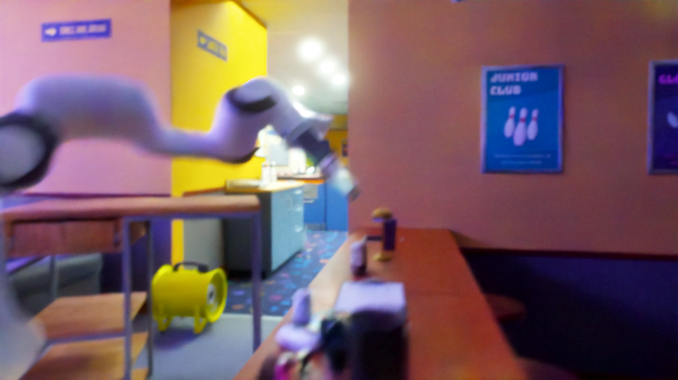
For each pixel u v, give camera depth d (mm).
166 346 2688
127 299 1795
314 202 7068
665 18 2604
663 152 2620
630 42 2641
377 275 1704
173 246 3220
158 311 2863
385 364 677
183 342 2746
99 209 1760
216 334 2871
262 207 4141
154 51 3184
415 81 2868
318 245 5842
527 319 2789
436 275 1704
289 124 872
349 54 2938
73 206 1849
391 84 2895
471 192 2826
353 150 2952
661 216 2639
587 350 2732
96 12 3257
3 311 643
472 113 2811
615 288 2694
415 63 2864
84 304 2082
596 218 2702
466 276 1689
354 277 1675
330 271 1765
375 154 2927
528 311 2787
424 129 2866
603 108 2677
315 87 10000
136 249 3255
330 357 808
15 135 581
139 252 3251
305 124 885
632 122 2651
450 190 2849
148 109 740
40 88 650
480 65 2794
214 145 889
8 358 640
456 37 2815
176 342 2746
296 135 876
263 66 5278
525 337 2794
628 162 2661
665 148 2618
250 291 3806
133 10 3204
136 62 3212
